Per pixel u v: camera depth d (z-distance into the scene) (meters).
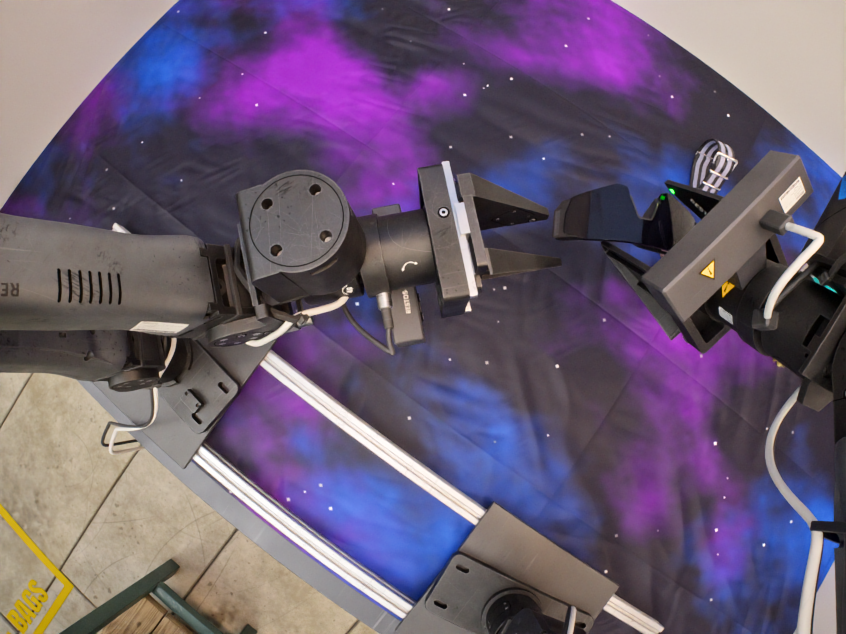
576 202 0.399
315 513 0.509
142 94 0.588
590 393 0.531
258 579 1.238
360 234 0.280
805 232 0.204
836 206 0.213
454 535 0.507
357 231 0.269
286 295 0.286
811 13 0.429
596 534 0.507
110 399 0.499
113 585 1.223
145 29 0.600
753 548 0.502
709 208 0.334
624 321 0.544
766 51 0.512
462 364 0.535
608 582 0.474
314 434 0.523
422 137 0.576
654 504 0.512
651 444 0.523
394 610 0.475
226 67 0.593
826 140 0.552
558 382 0.533
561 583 0.474
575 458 0.520
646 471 0.518
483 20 0.606
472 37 0.601
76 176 0.569
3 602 1.201
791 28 0.460
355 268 0.289
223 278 0.305
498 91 0.587
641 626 0.471
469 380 0.533
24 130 0.527
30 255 0.184
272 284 0.257
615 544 0.505
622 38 0.605
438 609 0.460
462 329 0.541
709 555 0.502
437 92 0.586
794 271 0.206
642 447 0.522
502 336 0.540
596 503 0.513
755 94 0.583
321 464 0.518
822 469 0.516
